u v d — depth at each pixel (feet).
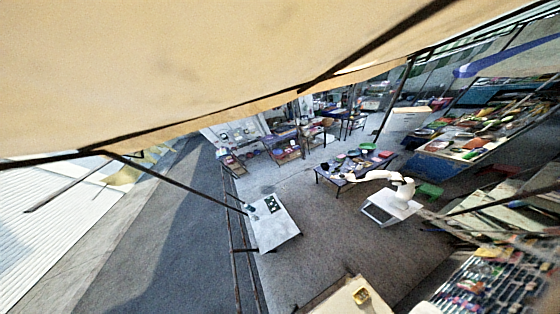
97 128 1.238
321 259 5.163
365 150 7.202
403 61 4.530
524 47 4.070
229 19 0.576
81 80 0.592
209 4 0.489
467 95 12.032
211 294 5.054
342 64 2.004
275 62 1.126
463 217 4.162
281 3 0.594
